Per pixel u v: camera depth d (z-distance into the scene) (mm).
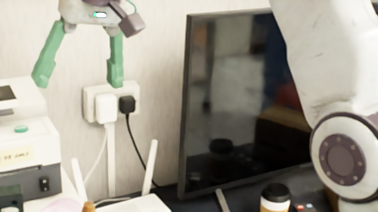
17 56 1054
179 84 1270
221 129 1151
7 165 843
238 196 1300
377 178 405
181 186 1164
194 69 1054
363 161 405
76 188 1248
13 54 1048
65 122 1165
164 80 1245
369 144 402
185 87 1069
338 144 421
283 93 1197
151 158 1204
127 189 1321
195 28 1017
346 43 408
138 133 1270
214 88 1097
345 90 421
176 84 1266
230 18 1047
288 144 1272
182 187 1165
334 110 428
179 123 1317
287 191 1135
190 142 1124
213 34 1042
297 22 444
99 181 1271
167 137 1316
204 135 1135
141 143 1286
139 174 1321
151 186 1354
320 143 437
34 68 707
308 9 432
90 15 682
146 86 1228
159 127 1292
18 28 1033
